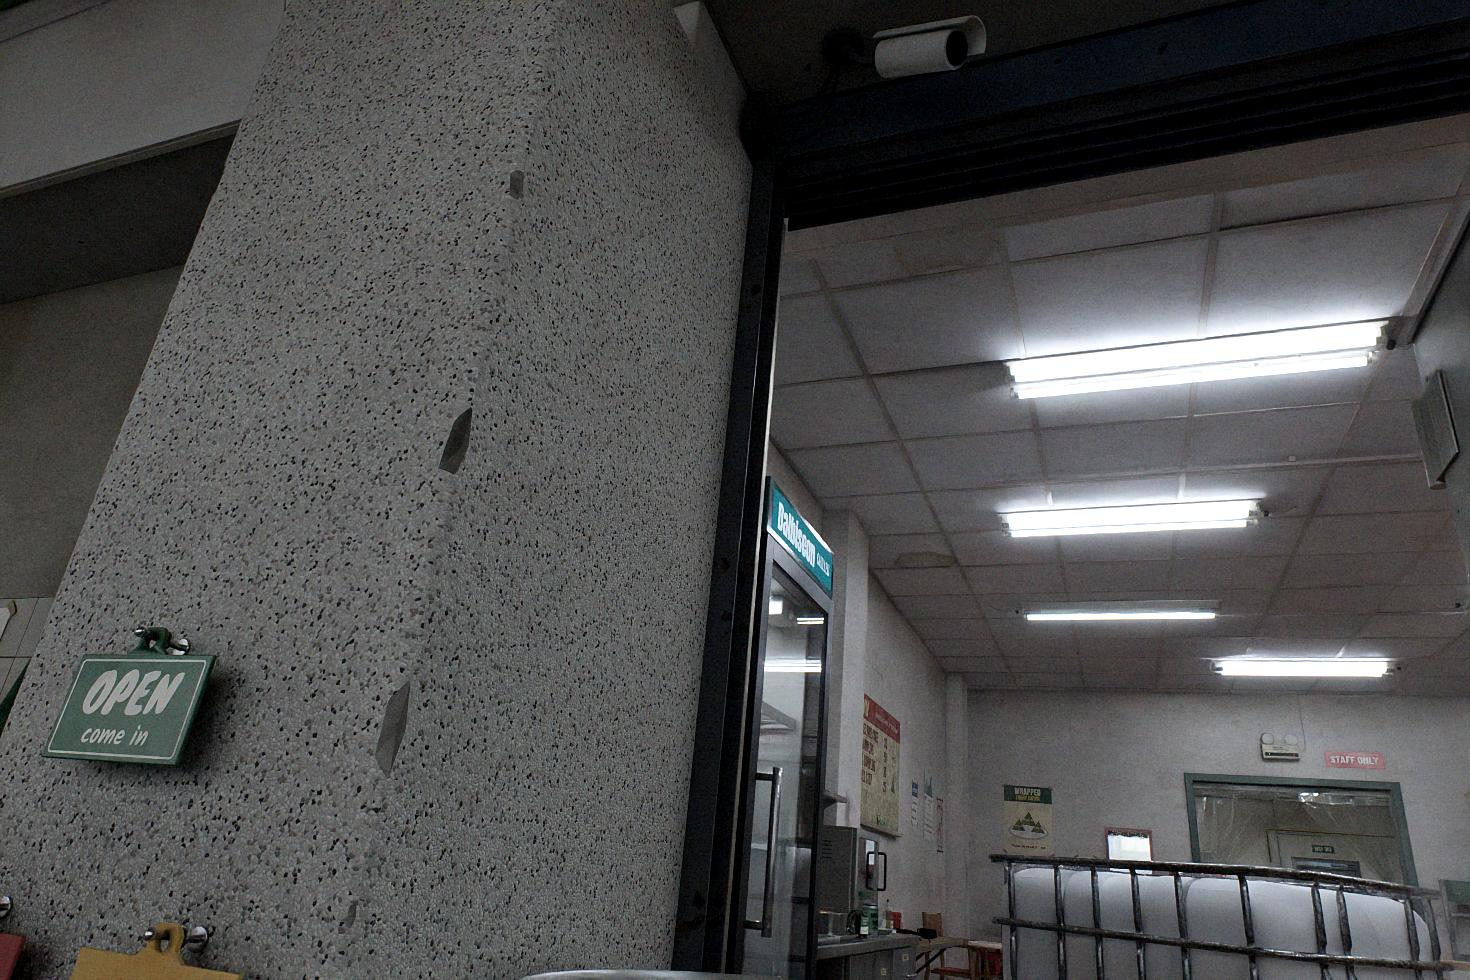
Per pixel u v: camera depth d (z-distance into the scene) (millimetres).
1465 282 513
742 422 1621
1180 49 1607
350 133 1241
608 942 1143
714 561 1530
